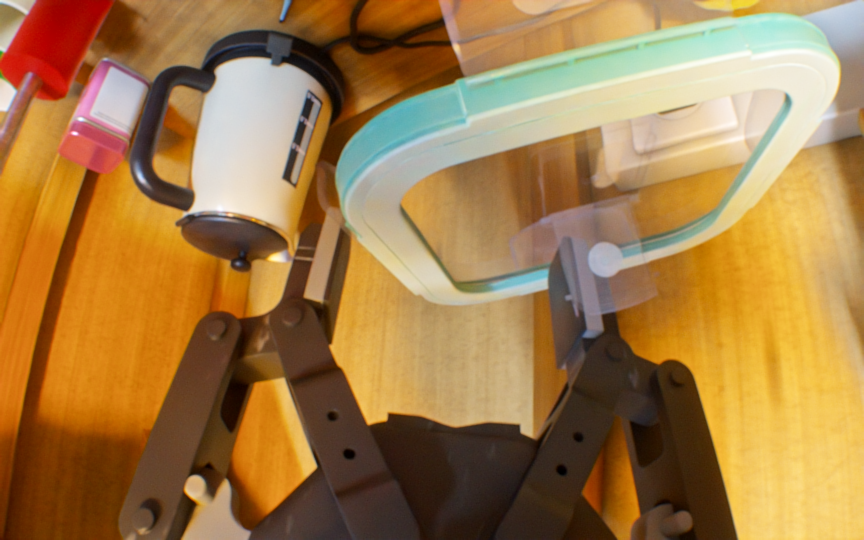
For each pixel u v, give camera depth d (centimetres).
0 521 41.5
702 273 35.4
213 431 10.5
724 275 34.2
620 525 33.3
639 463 12.7
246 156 46.4
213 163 46.0
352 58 53.4
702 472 10.6
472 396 45.0
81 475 53.2
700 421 11.5
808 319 29.5
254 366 12.2
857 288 27.8
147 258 66.4
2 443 43.8
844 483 24.9
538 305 39.3
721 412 31.5
